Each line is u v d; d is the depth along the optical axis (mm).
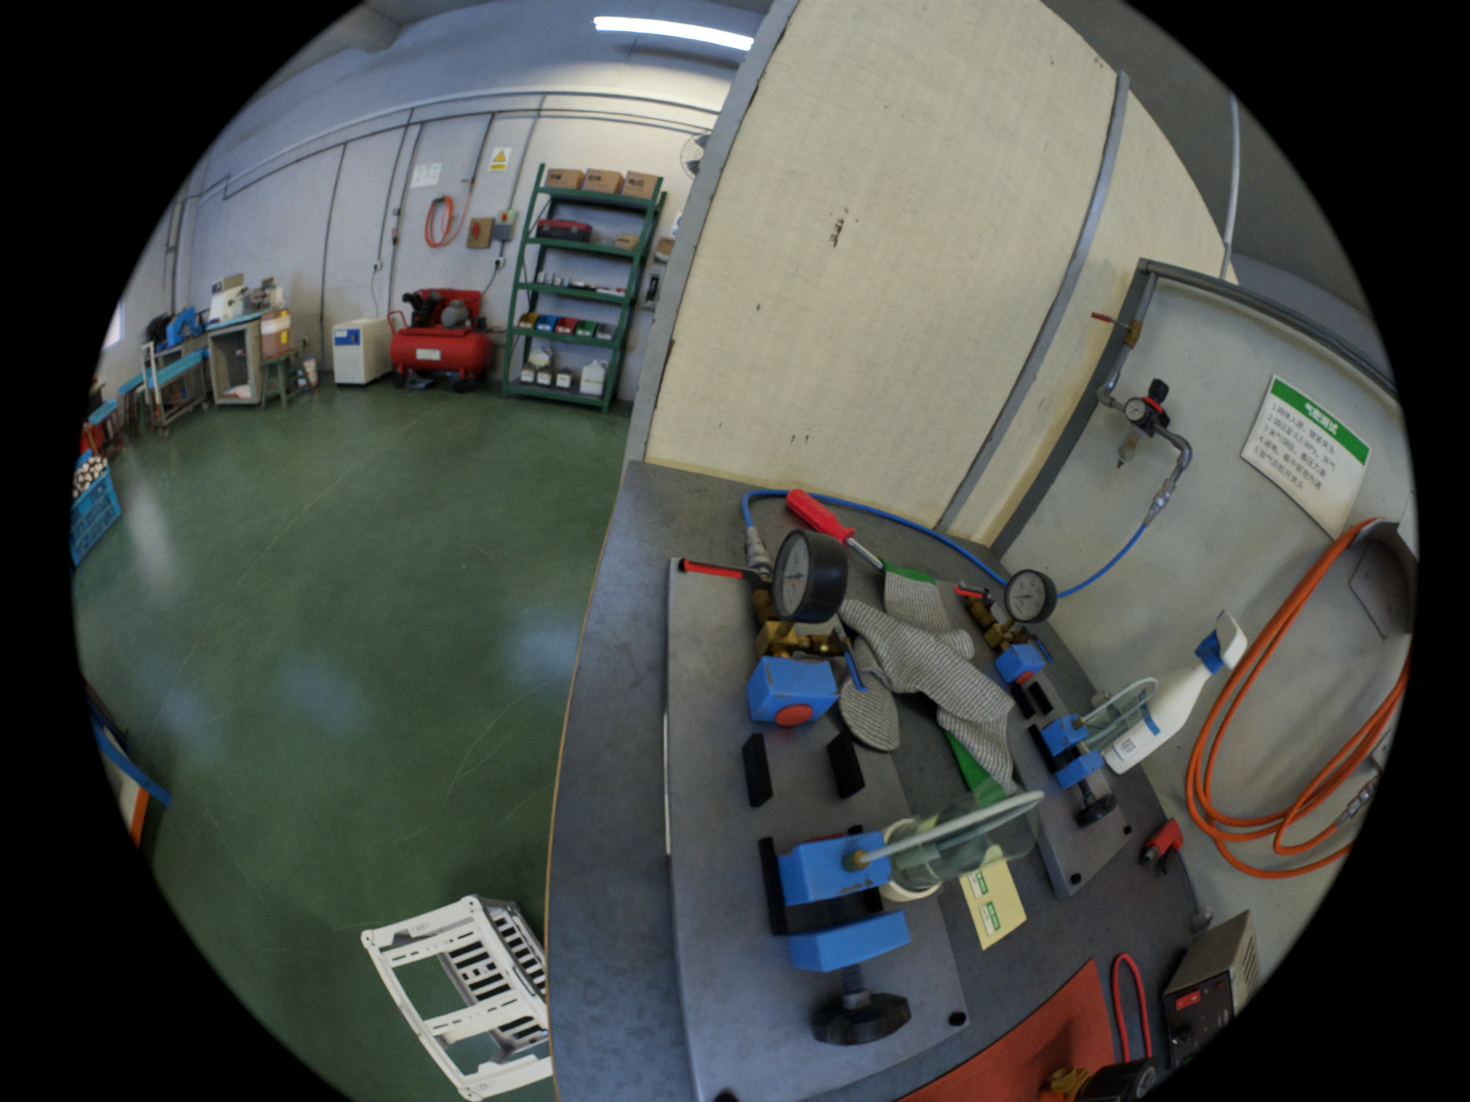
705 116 1656
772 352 495
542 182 1800
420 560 1147
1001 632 382
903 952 131
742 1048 80
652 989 106
